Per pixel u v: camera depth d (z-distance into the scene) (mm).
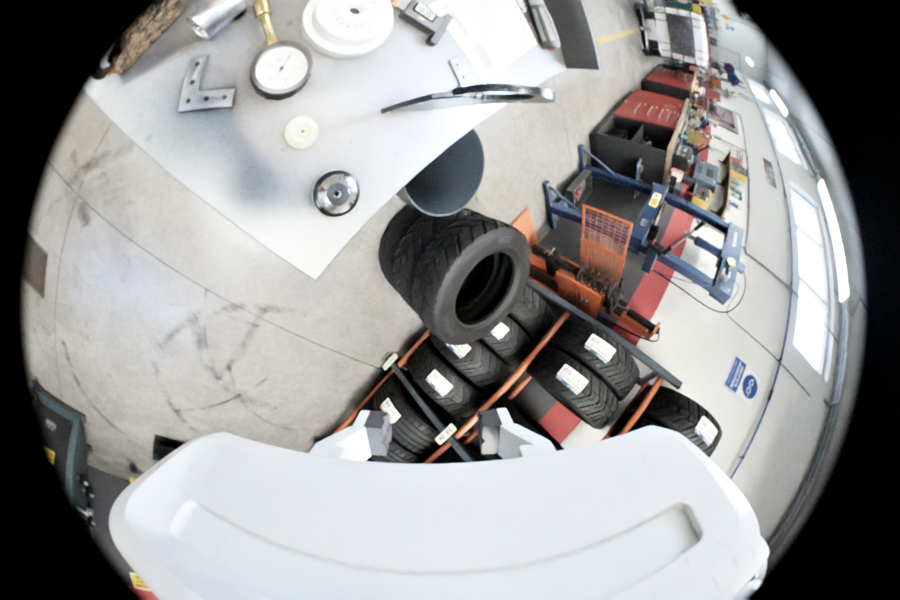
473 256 876
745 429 699
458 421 1725
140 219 424
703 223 810
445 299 911
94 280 298
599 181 2268
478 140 711
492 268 1341
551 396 1650
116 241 358
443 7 153
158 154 93
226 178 160
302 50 114
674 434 57
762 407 653
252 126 149
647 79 1803
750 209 1115
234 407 1133
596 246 1466
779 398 548
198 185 142
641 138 1685
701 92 1603
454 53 210
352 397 1807
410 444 1386
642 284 1633
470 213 1045
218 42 64
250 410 1227
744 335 961
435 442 1429
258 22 75
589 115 1701
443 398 1429
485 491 55
